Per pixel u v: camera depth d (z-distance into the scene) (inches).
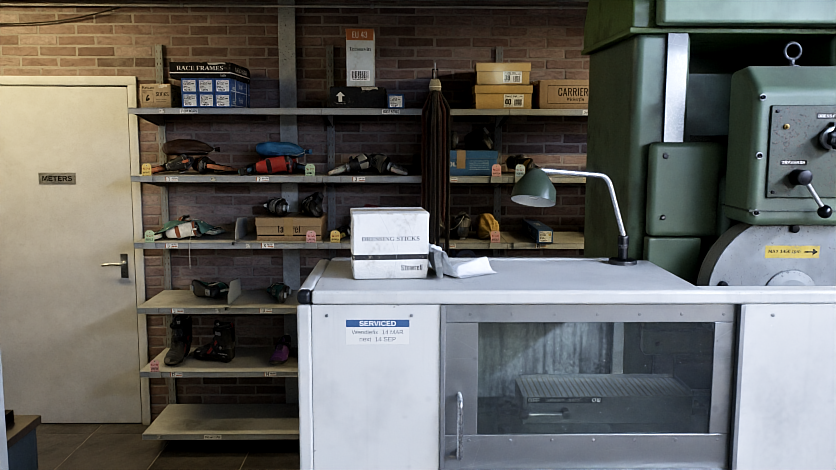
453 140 160.77
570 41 176.02
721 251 81.33
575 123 178.50
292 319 182.18
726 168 86.73
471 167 161.55
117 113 176.25
